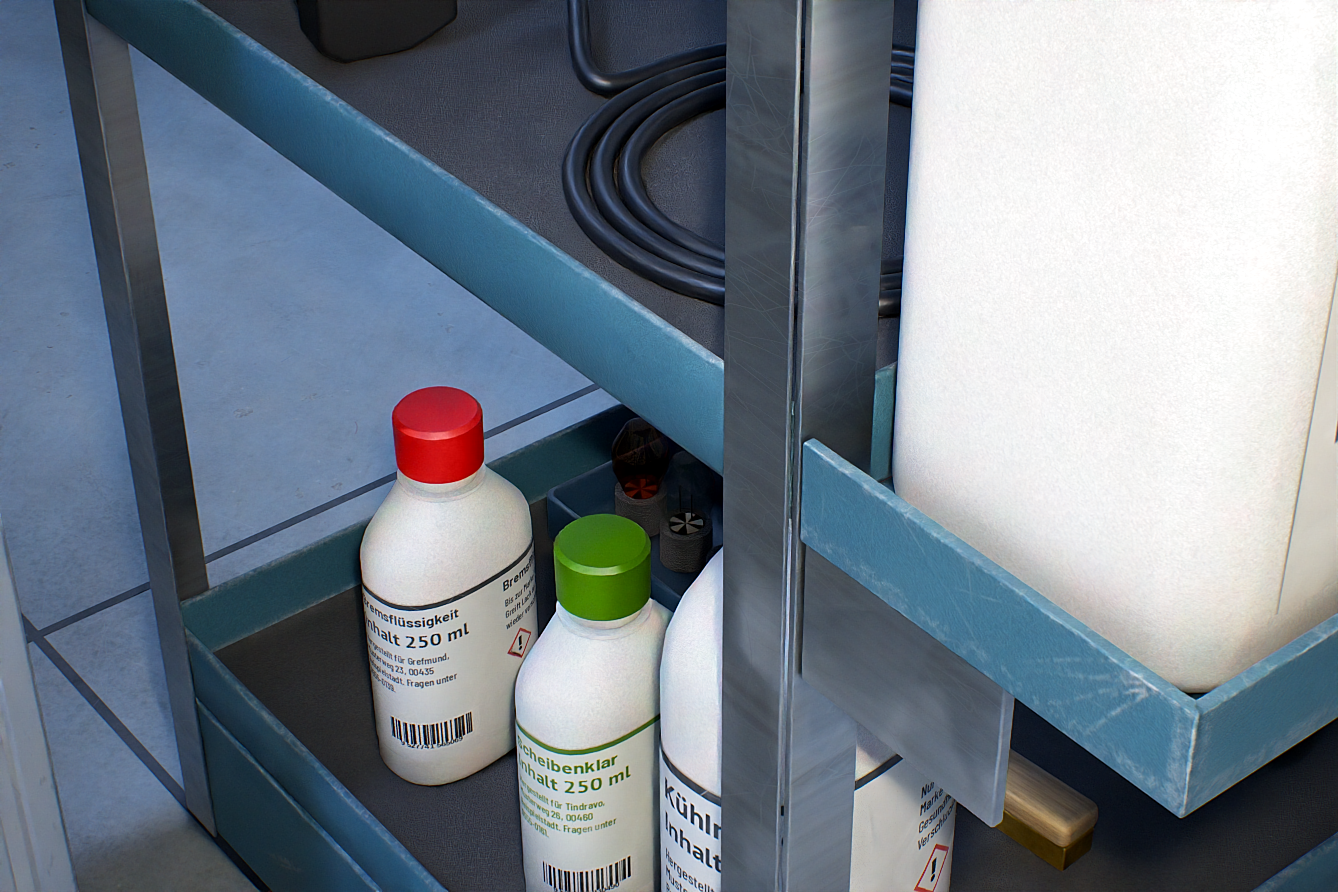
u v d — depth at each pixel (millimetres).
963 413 558
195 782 1062
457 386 1540
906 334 567
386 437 1496
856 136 555
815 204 557
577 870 890
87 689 1312
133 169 914
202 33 776
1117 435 518
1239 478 507
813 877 688
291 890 1021
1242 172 466
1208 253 479
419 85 793
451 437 895
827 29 533
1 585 803
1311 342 491
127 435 966
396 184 710
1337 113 460
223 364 1561
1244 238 474
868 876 769
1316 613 546
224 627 1044
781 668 636
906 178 743
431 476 904
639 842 897
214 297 1625
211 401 1528
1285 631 540
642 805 887
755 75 549
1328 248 478
